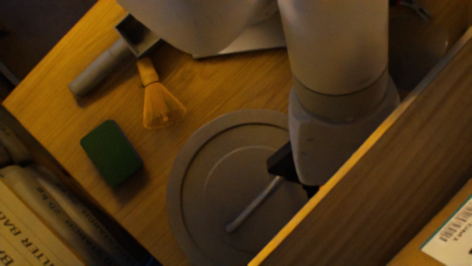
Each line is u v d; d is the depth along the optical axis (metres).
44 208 1.304
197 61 0.875
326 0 0.307
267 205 0.674
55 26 1.739
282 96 0.879
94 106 0.870
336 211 0.308
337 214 0.308
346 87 0.370
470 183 0.304
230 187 0.673
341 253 0.308
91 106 0.870
